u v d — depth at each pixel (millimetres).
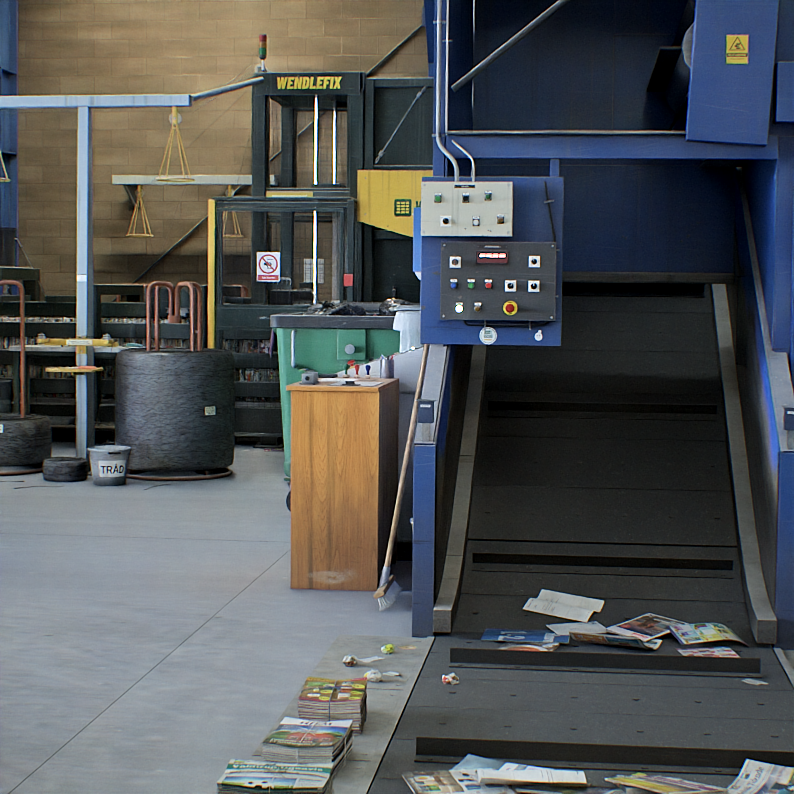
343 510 7311
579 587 6806
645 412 7855
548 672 5736
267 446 13917
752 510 7024
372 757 4666
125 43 17178
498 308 6675
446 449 6766
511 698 5362
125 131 17246
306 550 7346
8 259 14799
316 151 13903
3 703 5262
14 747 4757
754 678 5666
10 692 5408
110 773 4515
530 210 6729
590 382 8113
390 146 13741
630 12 8109
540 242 6635
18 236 17475
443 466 6634
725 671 5731
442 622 6273
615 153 6656
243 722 5072
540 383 8130
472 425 7672
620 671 5735
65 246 17417
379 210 13310
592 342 8422
